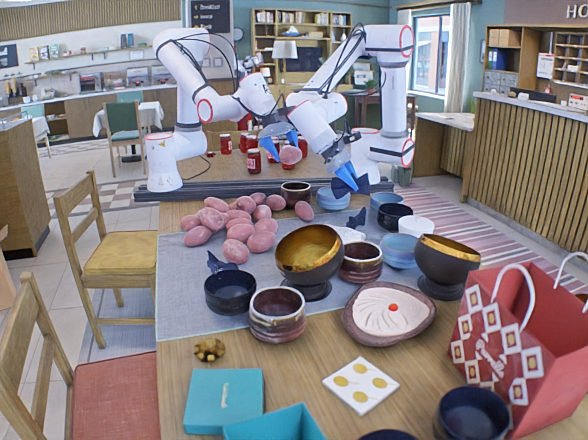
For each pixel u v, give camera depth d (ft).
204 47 4.471
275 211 4.577
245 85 3.751
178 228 4.116
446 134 13.692
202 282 3.129
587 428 1.612
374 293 2.845
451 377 2.128
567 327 1.807
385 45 3.961
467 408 1.788
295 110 3.378
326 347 2.430
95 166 15.959
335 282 3.151
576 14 12.567
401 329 2.456
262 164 6.516
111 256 5.252
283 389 2.091
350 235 3.806
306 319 2.705
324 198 4.418
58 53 20.131
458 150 13.179
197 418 1.768
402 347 2.410
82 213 10.865
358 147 4.936
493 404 1.686
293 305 2.657
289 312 2.674
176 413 1.884
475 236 9.482
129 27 21.430
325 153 3.455
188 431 1.752
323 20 24.569
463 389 1.762
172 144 4.732
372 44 4.056
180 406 1.934
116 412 2.759
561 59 13.577
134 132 14.796
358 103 18.516
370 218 4.385
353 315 2.611
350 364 2.242
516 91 9.944
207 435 1.764
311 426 1.570
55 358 3.044
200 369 2.102
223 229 4.095
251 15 23.396
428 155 14.003
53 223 10.141
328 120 3.549
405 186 13.102
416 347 2.403
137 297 6.962
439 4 20.099
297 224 4.225
